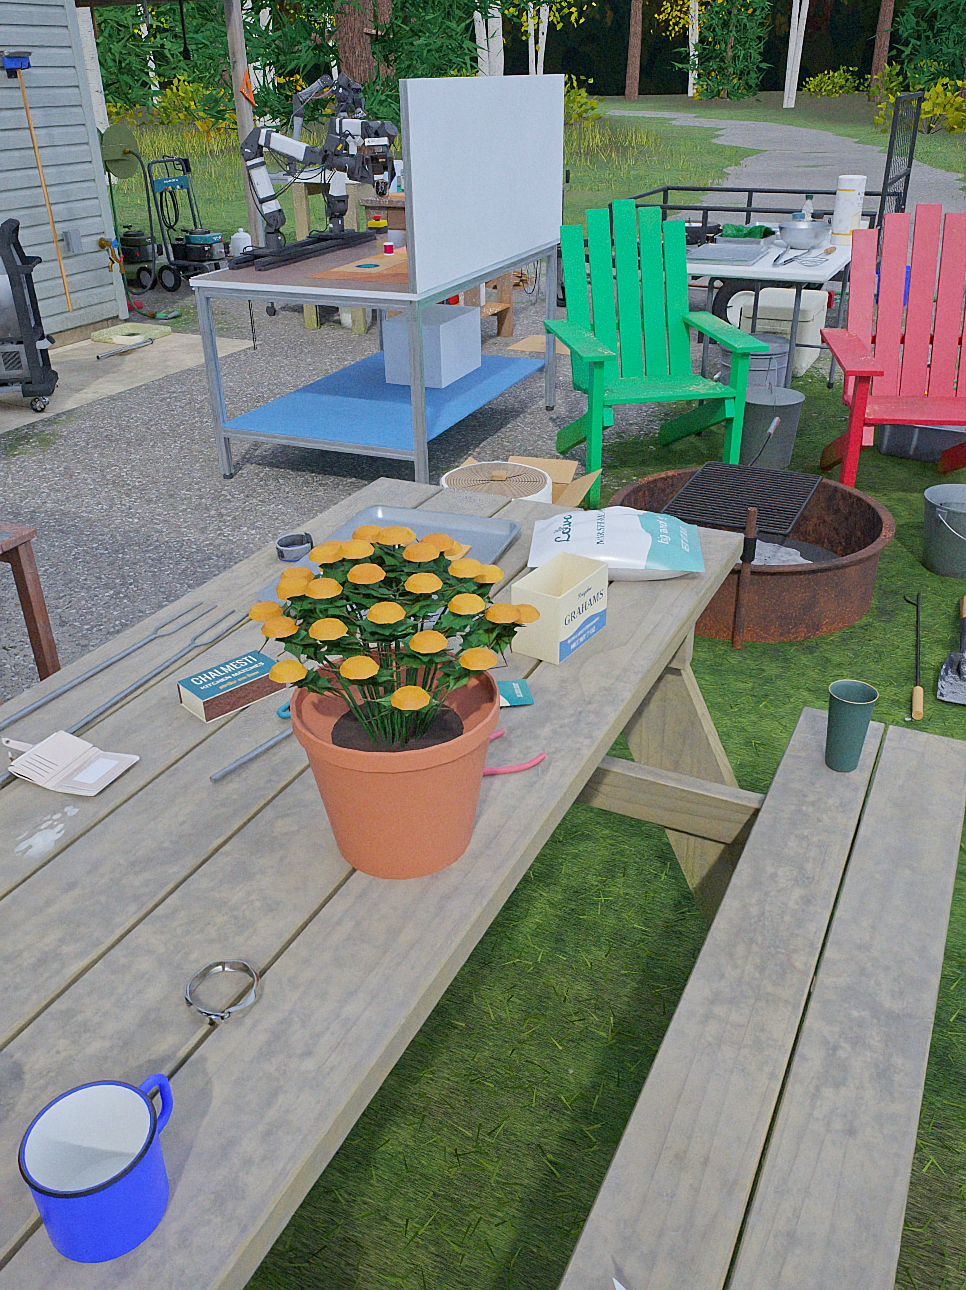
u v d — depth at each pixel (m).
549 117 4.397
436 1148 1.620
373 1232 1.504
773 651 2.975
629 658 1.429
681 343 4.242
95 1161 0.771
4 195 5.948
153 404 5.341
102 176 6.517
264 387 5.593
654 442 4.654
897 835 1.573
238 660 1.374
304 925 1.003
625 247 4.146
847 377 3.936
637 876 2.156
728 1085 1.192
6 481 4.353
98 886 1.044
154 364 6.086
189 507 4.053
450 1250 1.479
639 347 4.211
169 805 1.159
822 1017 1.275
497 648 0.993
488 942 2.001
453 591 0.961
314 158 4.031
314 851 1.086
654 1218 1.056
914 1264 1.450
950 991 1.875
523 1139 1.631
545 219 4.556
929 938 1.387
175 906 1.017
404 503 1.958
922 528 3.740
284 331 6.808
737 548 1.773
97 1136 0.762
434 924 0.989
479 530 1.821
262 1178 0.765
